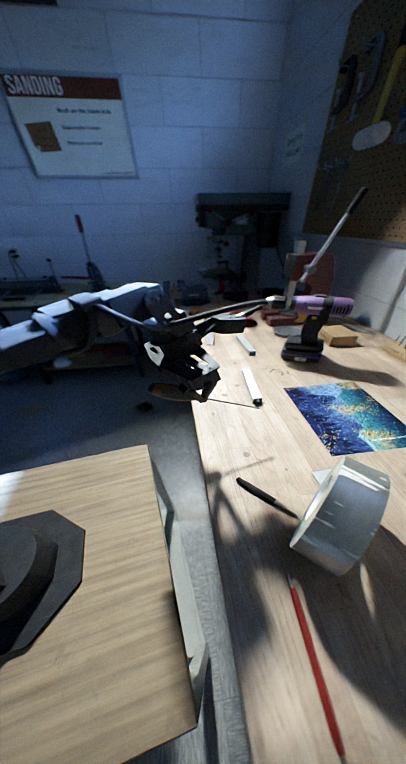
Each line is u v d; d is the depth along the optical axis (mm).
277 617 257
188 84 1240
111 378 2029
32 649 324
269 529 329
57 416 1645
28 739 268
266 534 324
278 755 191
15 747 264
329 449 440
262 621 254
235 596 271
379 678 222
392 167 727
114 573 392
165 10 1080
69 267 1788
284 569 292
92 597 368
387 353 744
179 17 1097
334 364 693
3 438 1485
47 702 288
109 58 1152
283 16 1131
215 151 1436
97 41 1114
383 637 244
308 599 268
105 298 228
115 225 1637
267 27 1147
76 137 1318
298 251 785
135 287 243
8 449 1412
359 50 780
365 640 242
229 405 548
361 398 562
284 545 313
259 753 192
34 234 1614
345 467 271
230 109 1322
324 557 234
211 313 256
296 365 691
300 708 209
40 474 547
